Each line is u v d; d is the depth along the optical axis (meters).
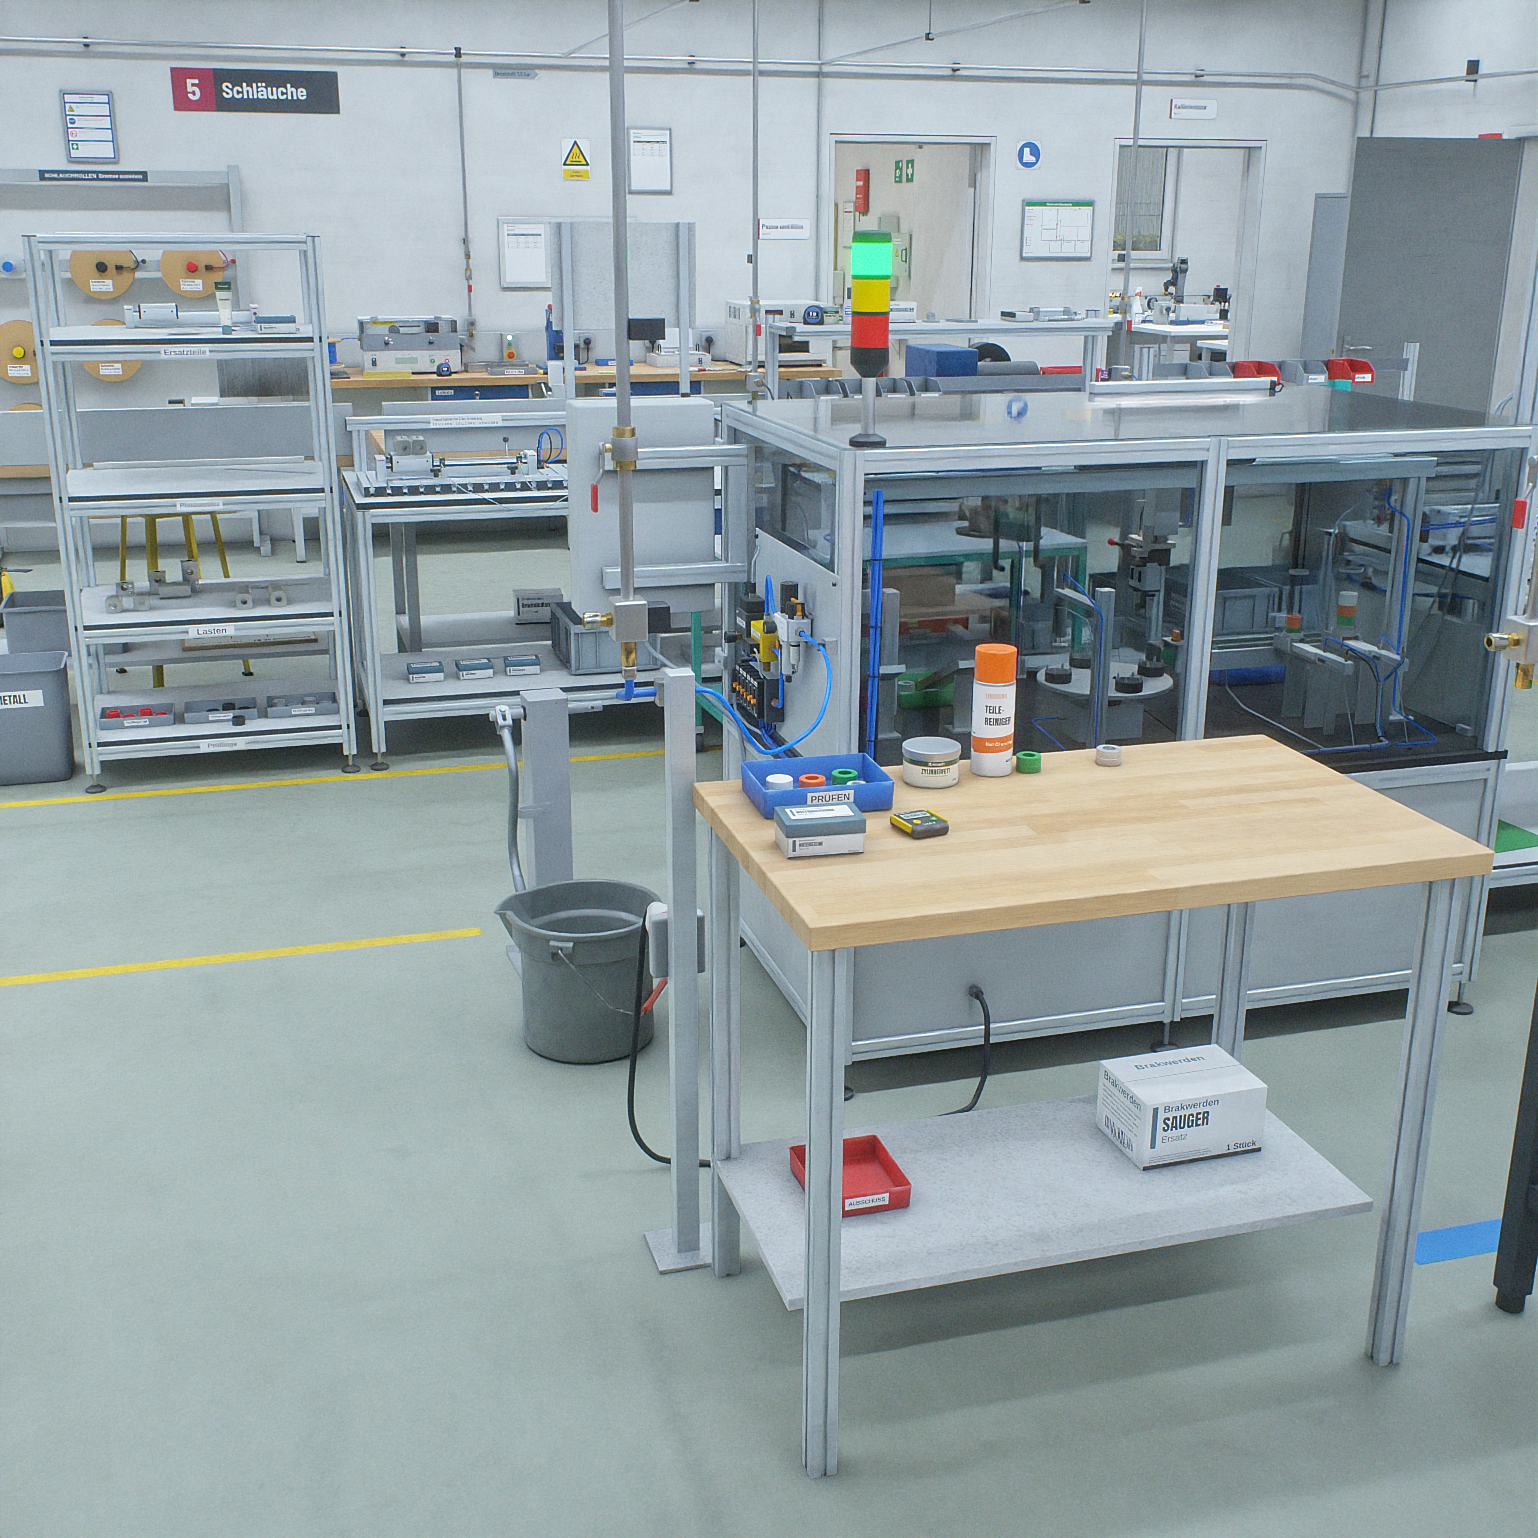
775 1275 2.569
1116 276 14.847
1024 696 4.147
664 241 6.104
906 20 9.607
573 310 6.085
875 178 12.387
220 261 8.782
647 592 3.807
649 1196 3.183
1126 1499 2.441
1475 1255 3.016
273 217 9.003
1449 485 6.452
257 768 5.610
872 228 12.092
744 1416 2.604
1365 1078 3.629
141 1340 2.775
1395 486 6.389
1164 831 2.527
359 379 8.648
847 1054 3.507
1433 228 9.205
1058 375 6.561
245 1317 2.833
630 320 2.468
